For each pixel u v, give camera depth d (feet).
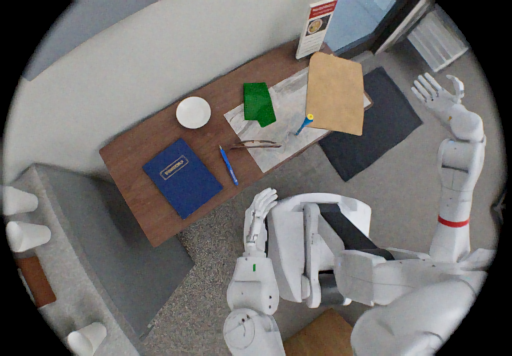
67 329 1.604
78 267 1.704
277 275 3.914
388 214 5.057
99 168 2.769
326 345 3.666
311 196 3.907
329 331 3.966
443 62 4.665
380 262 1.799
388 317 0.846
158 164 2.189
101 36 1.300
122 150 2.236
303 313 4.593
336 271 2.460
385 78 5.590
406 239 5.001
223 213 4.789
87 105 1.749
